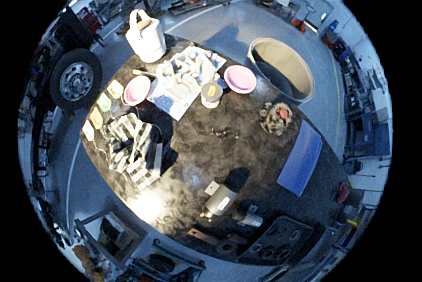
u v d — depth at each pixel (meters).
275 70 0.946
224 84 0.400
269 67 0.960
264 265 0.224
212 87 0.336
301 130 0.374
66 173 1.188
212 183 0.347
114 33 1.904
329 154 0.362
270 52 0.774
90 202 1.136
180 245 1.096
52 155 1.220
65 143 1.314
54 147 1.271
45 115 0.679
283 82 0.960
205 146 0.370
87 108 1.361
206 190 0.342
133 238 0.910
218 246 0.277
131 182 0.343
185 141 0.373
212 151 0.368
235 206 0.334
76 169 1.234
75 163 1.255
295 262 0.182
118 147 0.315
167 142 0.372
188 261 0.907
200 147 0.370
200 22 1.822
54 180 1.078
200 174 0.355
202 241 0.305
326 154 0.363
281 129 0.376
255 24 1.876
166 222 0.319
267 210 0.328
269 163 0.361
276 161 0.362
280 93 0.410
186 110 0.391
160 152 0.349
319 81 1.620
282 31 1.903
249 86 0.401
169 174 0.353
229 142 0.373
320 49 1.947
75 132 1.367
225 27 1.789
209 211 0.276
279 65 0.859
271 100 0.403
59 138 1.327
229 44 1.672
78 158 1.278
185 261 0.887
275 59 0.827
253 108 0.395
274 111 0.329
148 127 0.315
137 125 0.288
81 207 1.077
